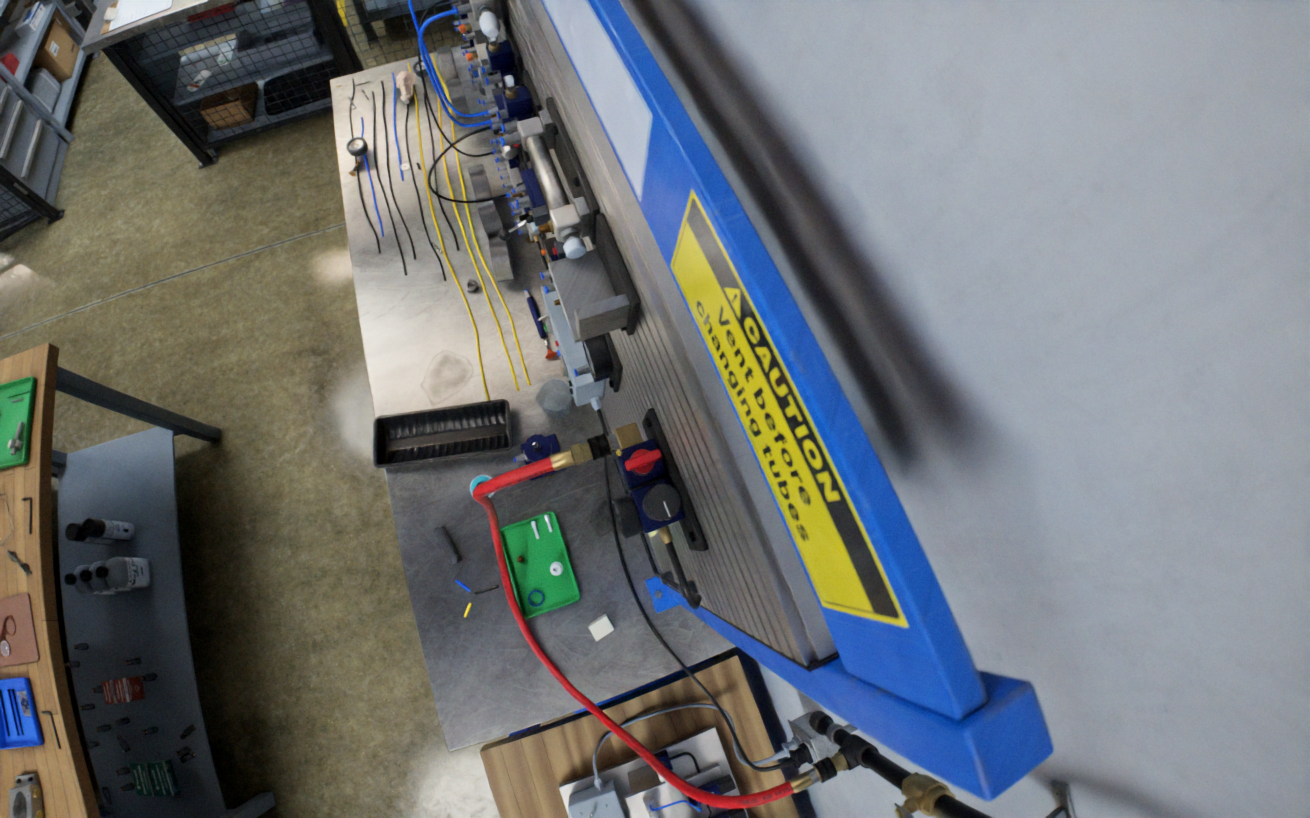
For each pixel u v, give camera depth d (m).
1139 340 0.207
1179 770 0.170
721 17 0.500
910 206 0.340
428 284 1.298
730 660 1.066
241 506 1.880
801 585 0.322
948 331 0.337
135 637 1.465
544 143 0.578
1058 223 0.238
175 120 2.363
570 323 0.506
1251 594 0.142
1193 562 0.181
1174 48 0.156
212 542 1.814
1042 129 0.232
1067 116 0.217
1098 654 0.246
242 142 2.723
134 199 2.556
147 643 1.460
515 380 1.181
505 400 1.119
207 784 1.267
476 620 0.964
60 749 0.774
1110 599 0.238
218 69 2.432
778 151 0.480
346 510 1.887
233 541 1.820
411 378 1.188
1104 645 0.241
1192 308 0.177
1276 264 0.131
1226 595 0.156
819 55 0.382
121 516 1.649
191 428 1.835
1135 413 0.215
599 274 0.530
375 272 1.313
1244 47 0.123
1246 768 0.143
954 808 0.337
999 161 0.263
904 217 0.349
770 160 0.498
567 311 0.512
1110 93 0.192
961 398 0.340
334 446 1.996
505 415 1.143
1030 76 0.229
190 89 2.370
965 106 0.273
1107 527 0.239
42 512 1.041
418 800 1.452
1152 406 0.205
